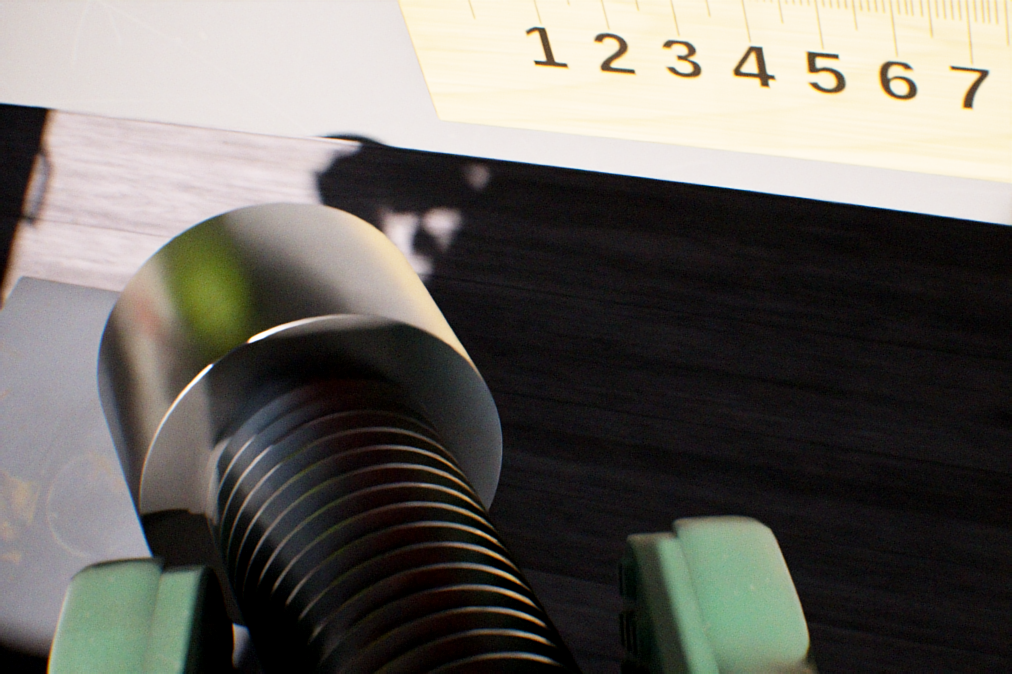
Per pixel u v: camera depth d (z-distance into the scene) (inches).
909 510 72.08
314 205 6.78
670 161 11.90
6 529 71.41
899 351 65.10
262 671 66.22
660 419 72.64
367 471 5.77
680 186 62.25
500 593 5.39
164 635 5.22
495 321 71.17
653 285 66.61
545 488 79.00
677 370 69.93
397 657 5.19
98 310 77.38
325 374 6.19
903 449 69.27
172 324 6.31
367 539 5.51
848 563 76.20
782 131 11.08
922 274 61.76
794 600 5.35
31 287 78.85
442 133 12.37
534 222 66.02
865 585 77.06
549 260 67.37
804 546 76.25
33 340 77.02
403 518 5.63
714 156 11.74
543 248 66.96
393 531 5.53
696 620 5.21
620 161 12.04
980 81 10.27
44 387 75.38
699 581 5.36
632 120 11.42
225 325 6.15
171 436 6.10
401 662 5.10
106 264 76.65
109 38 12.68
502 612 5.29
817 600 79.09
